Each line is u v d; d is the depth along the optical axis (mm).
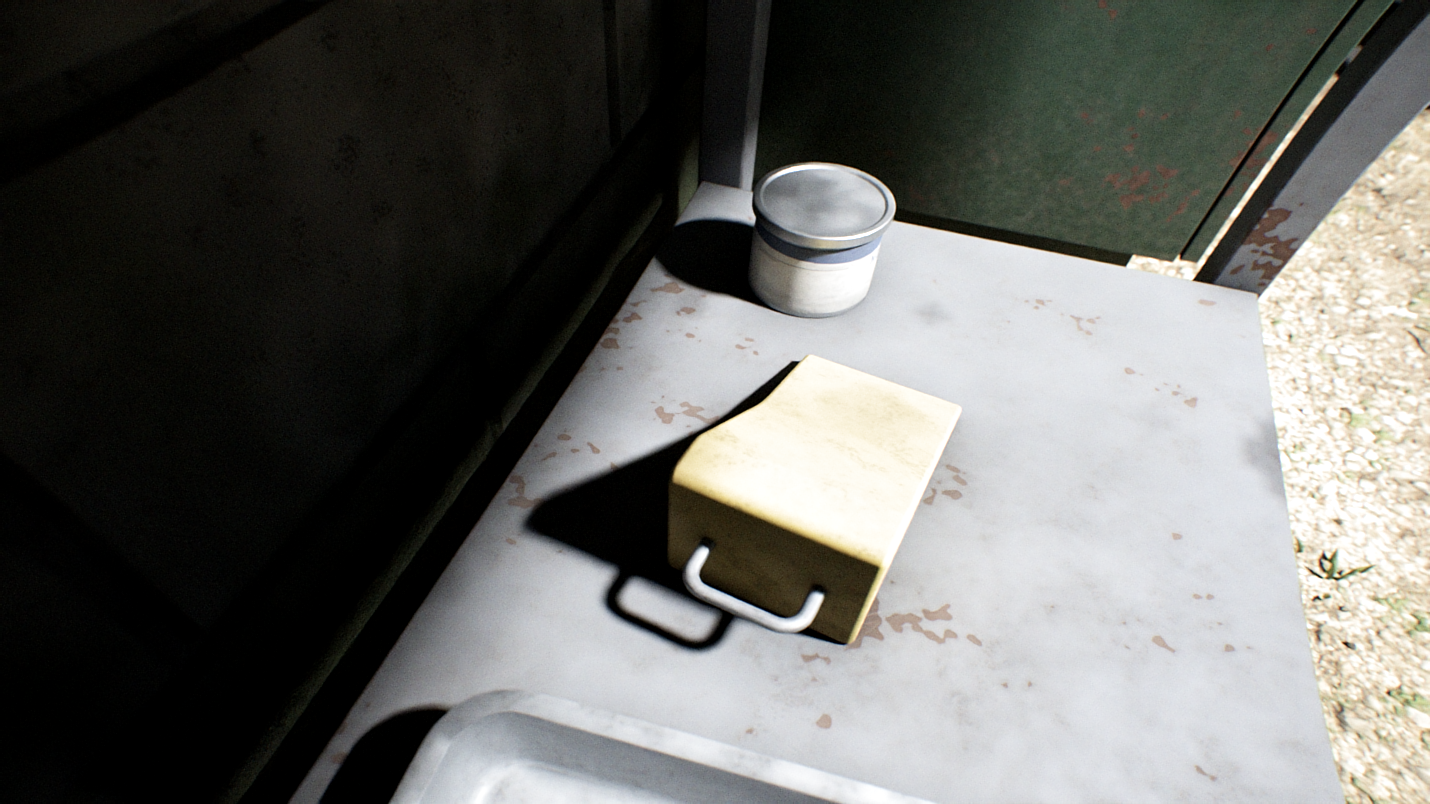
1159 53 668
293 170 325
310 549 411
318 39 318
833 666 439
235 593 368
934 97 746
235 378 329
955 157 784
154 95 264
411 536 507
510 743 383
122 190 261
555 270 590
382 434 453
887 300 643
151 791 359
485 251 487
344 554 442
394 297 414
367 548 462
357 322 392
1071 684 440
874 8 704
